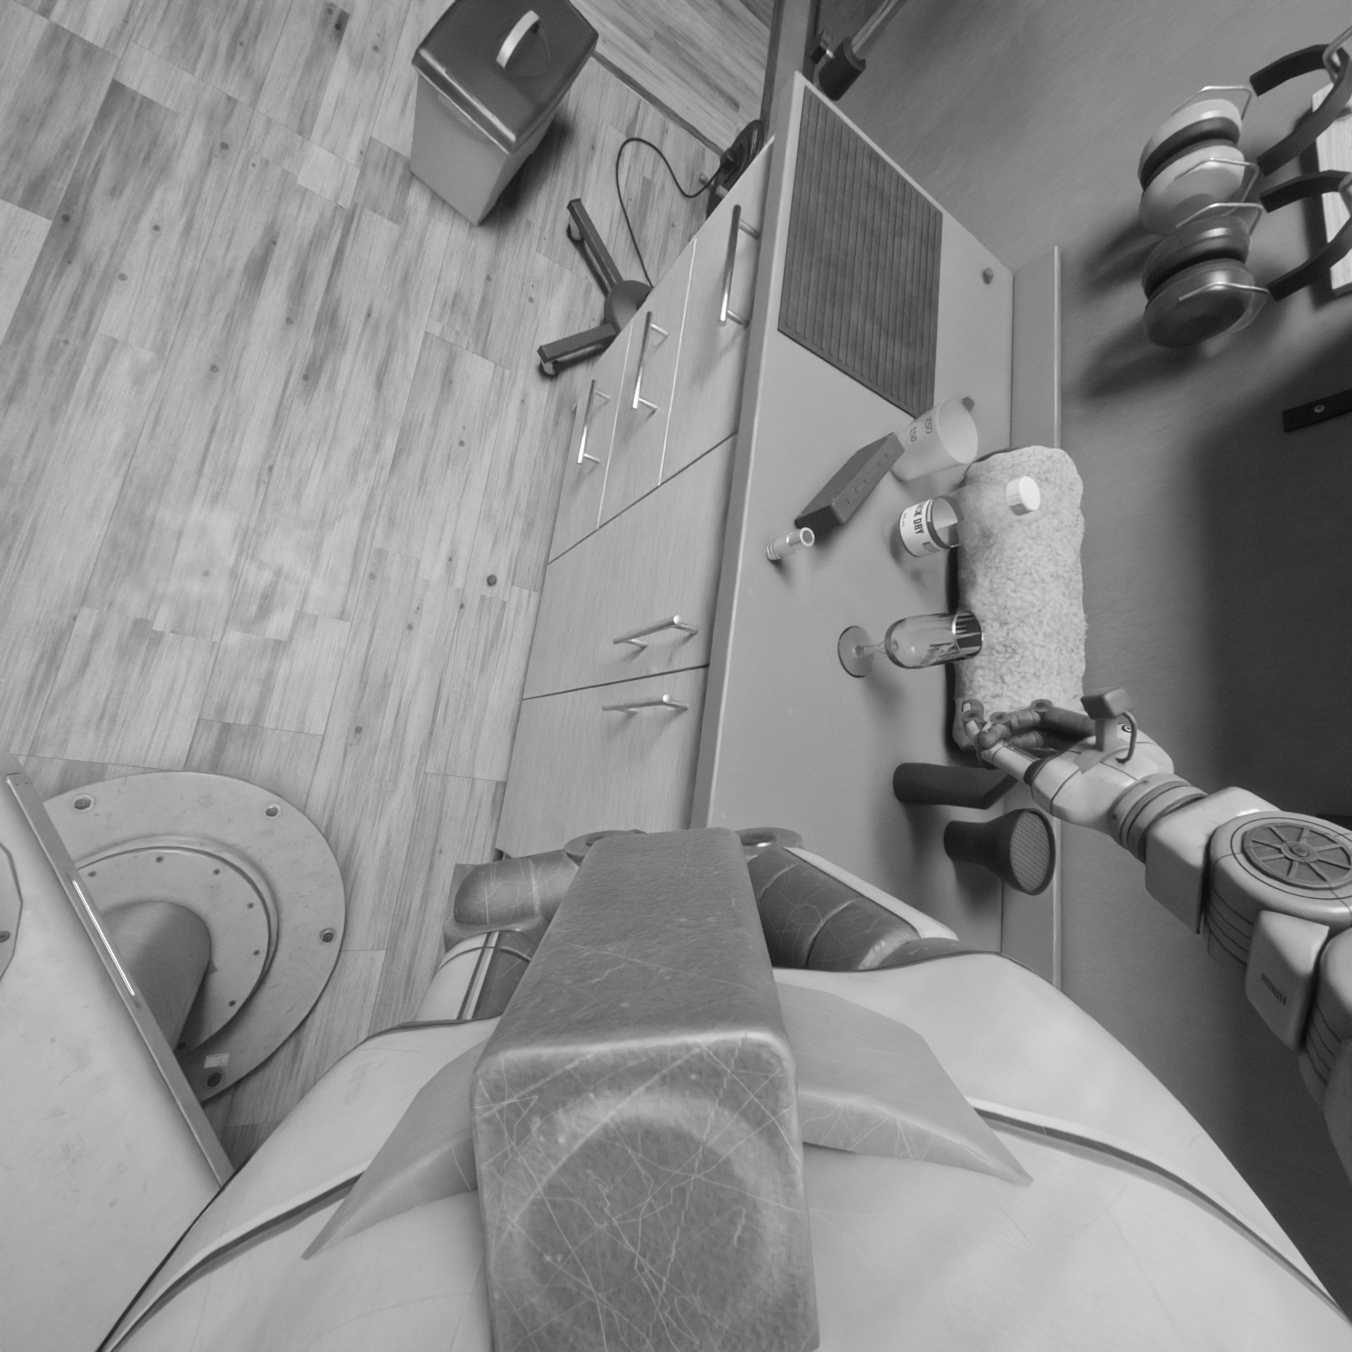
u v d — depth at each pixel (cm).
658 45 182.6
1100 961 72.6
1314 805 60.4
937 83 133.1
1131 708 40.7
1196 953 65.4
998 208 111.0
